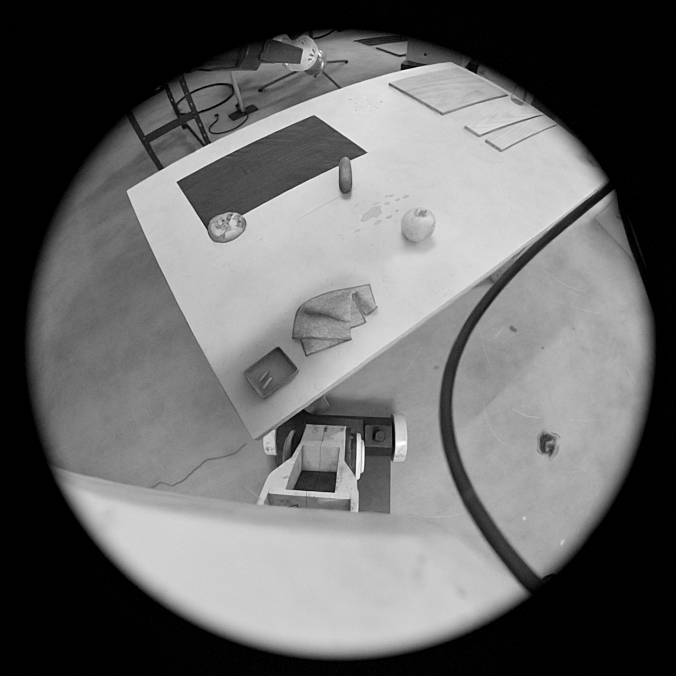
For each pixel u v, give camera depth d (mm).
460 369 1353
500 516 1114
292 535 60
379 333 574
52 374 1419
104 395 1367
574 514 1086
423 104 867
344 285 617
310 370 552
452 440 129
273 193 725
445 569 52
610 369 1314
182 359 1423
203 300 617
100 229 1804
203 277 639
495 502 1136
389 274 623
